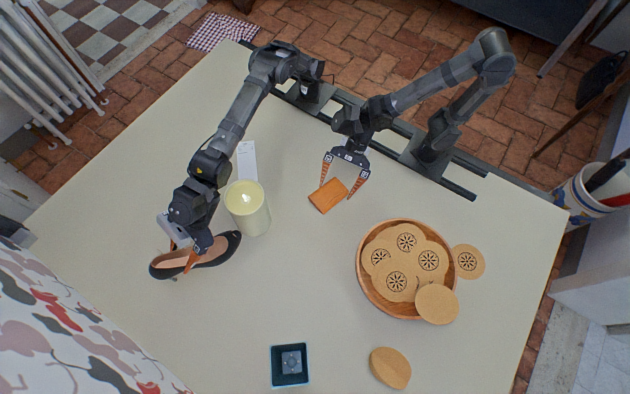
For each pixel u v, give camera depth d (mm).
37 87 1729
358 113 846
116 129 1976
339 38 2322
